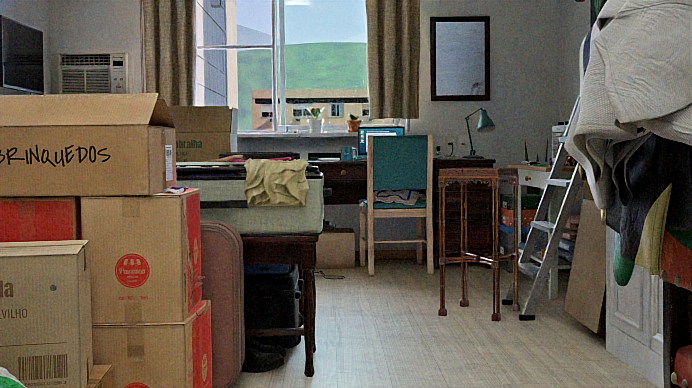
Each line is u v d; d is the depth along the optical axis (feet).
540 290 13.276
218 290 9.139
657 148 4.456
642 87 3.685
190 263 7.625
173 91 20.018
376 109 19.680
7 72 16.902
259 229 9.937
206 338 8.581
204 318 8.483
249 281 11.537
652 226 4.321
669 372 5.152
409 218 20.809
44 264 6.397
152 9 19.536
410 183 18.109
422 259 20.747
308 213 9.930
